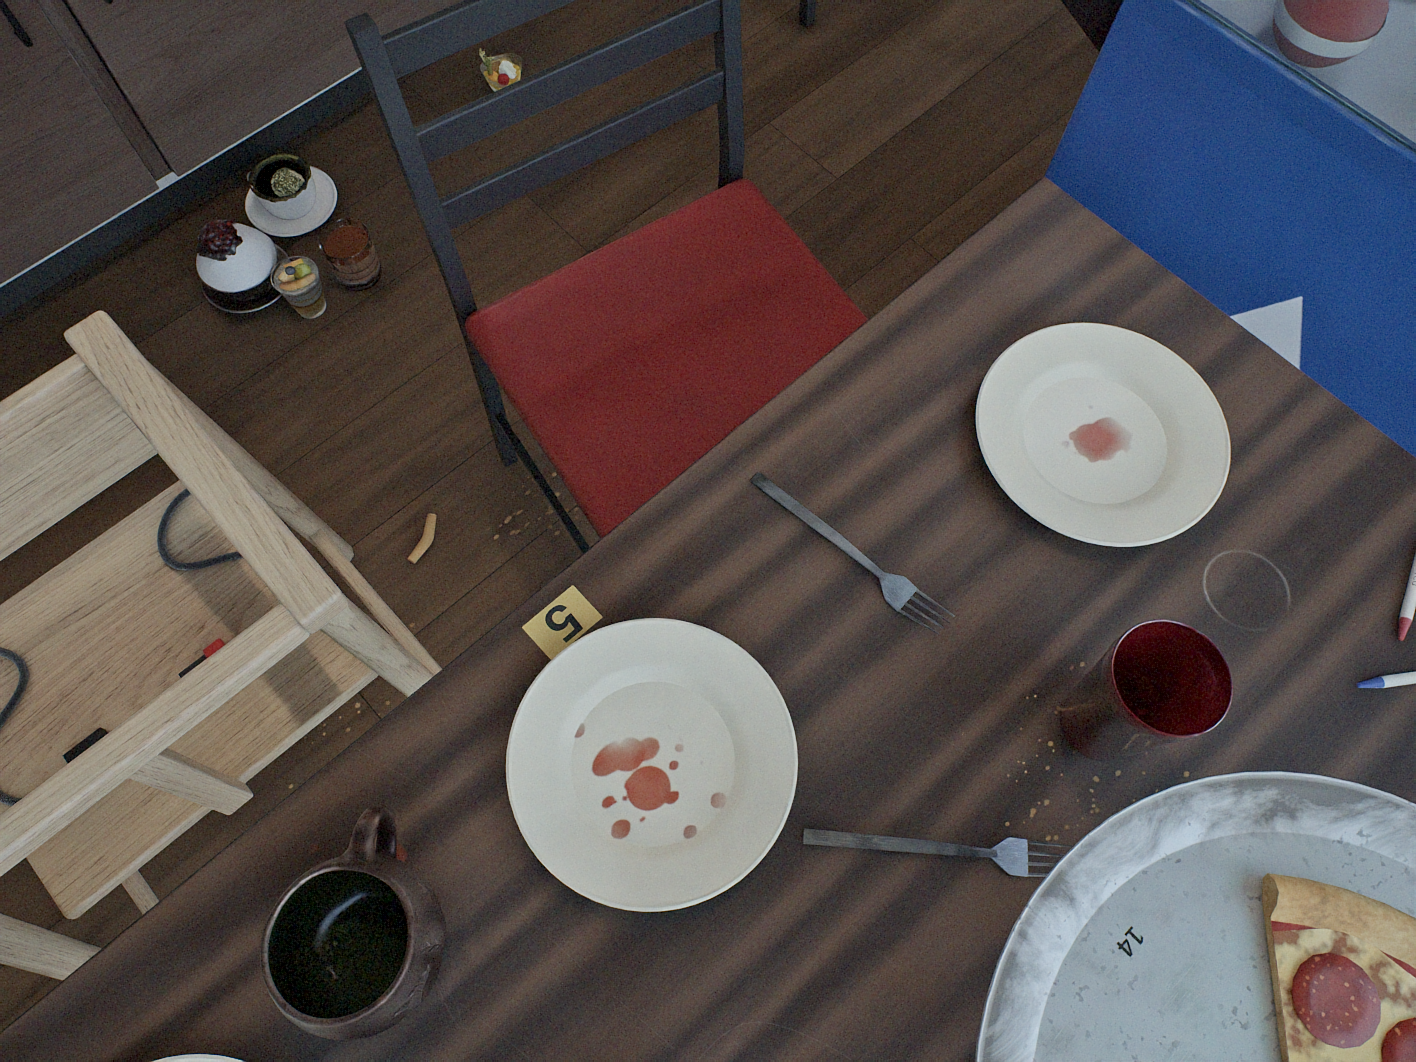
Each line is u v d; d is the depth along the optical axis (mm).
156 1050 678
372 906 708
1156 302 923
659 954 706
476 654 786
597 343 1219
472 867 726
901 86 2020
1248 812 568
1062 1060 522
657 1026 688
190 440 864
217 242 1668
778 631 797
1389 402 1013
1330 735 773
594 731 759
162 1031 682
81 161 1607
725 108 1237
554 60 2030
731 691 762
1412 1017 525
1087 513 824
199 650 1037
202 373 1741
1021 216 958
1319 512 845
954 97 2011
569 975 700
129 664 1030
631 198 1901
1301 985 527
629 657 771
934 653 792
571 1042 684
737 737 756
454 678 778
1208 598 814
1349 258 948
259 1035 682
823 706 775
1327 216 938
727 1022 690
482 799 744
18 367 1739
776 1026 690
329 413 1715
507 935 709
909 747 764
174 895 715
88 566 1070
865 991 699
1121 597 813
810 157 1946
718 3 1121
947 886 726
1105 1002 533
